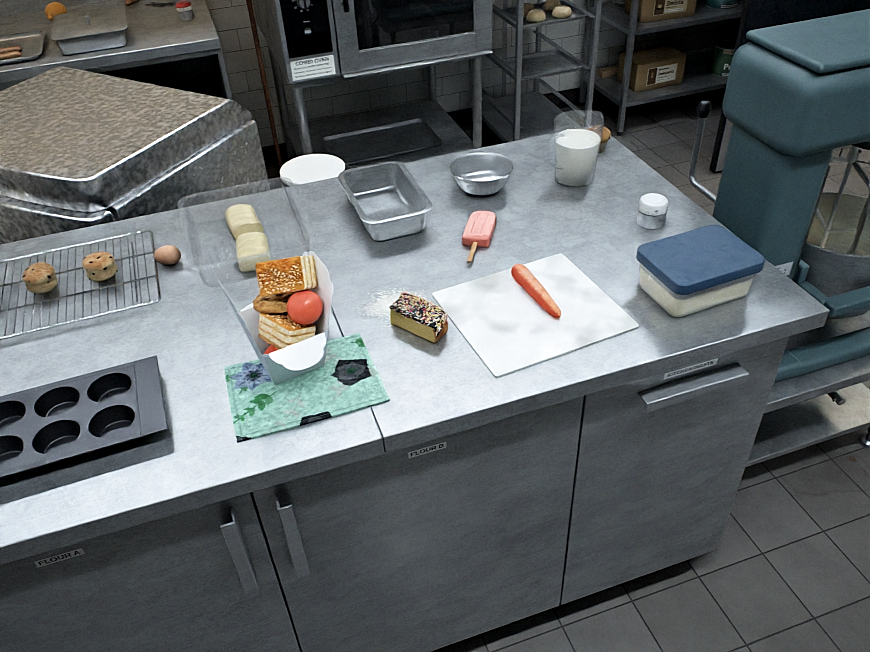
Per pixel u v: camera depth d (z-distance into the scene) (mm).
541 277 1530
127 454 1215
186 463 1194
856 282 1907
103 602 1277
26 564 1166
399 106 3893
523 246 1627
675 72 4008
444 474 1375
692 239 1461
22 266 1658
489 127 4167
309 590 1452
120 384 1332
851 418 2207
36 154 1929
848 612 1892
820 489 2186
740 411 1576
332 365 1353
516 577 1680
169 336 1444
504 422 1342
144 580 1278
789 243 1800
